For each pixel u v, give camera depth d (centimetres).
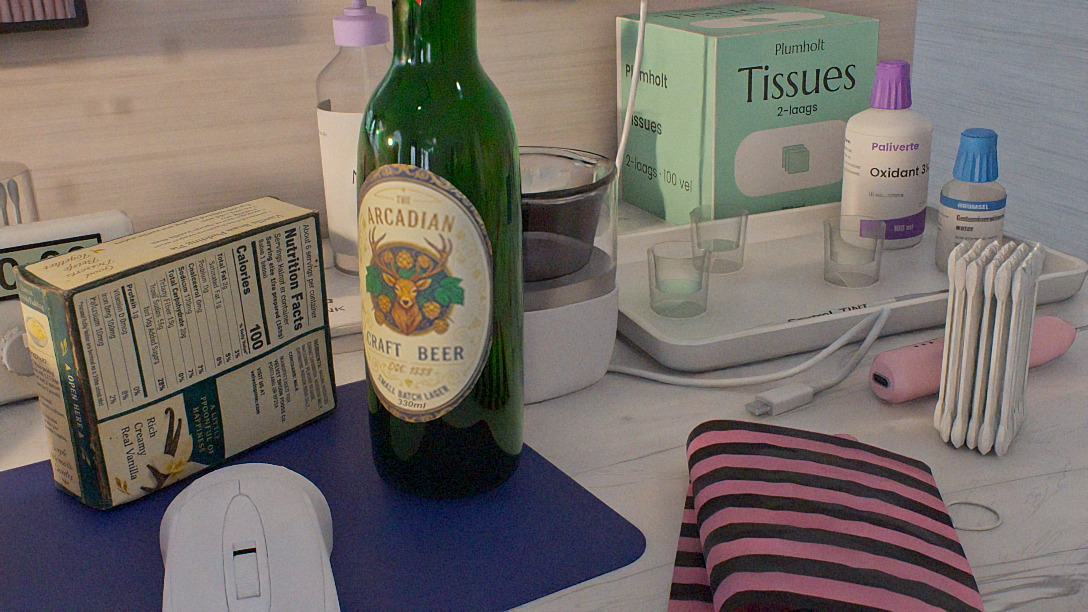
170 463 44.0
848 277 63.0
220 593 34.3
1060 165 214.1
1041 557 38.8
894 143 64.7
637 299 60.9
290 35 70.0
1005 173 227.0
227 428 45.7
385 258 39.7
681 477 44.5
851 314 54.6
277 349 46.9
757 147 70.1
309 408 48.8
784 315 58.2
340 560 39.7
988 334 44.5
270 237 45.5
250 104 70.4
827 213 71.3
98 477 42.3
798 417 48.9
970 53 230.4
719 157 69.1
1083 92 206.6
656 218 76.0
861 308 55.2
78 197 68.3
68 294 39.7
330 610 34.5
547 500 43.0
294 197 73.2
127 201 69.4
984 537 40.0
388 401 41.6
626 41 75.6
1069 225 214.4
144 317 41.9
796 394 49.3
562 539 40.5
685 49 69.6
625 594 37.6
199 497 37.2
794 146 71.2
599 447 46.9
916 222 66.7
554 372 50.3
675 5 79.0
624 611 36.7
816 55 69.9
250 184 71.9
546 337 49.3
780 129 70.4
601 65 78.3
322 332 48.7
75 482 43.1
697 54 68.5
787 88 69.7
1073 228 213.7
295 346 47.7
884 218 66.3
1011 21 219.3
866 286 61.7
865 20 71.0
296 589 34.6
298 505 37.2
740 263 65.7
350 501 43.3
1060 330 52.3
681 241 68.0
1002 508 41.7
